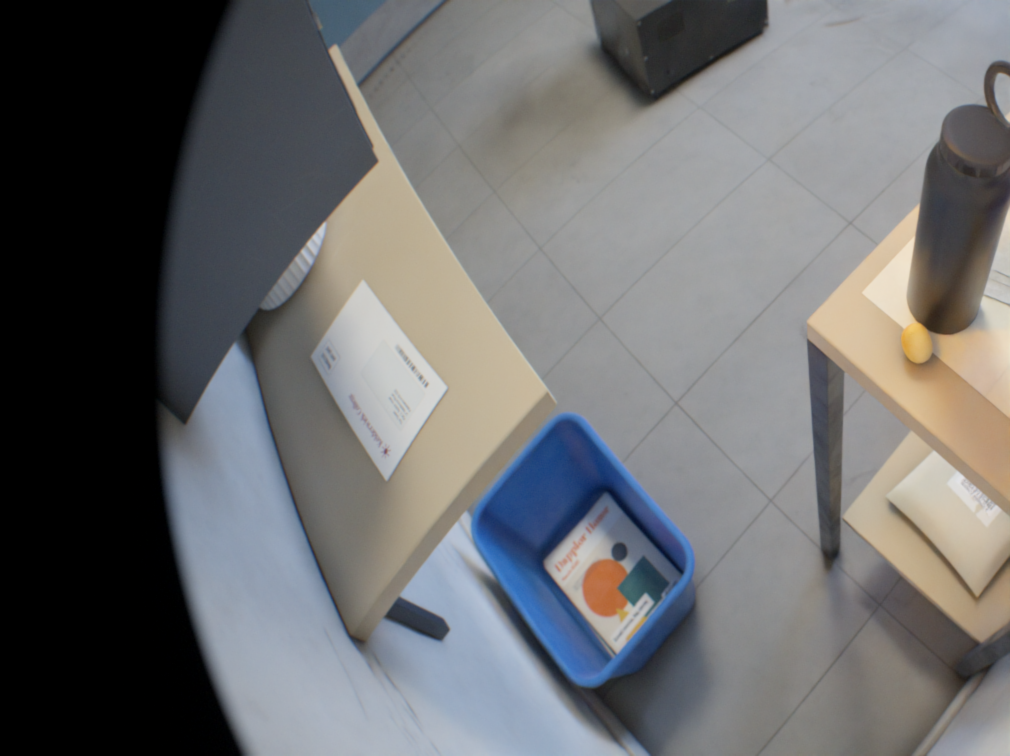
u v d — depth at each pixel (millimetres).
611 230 1691
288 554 410
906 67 2019
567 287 1609
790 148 1841
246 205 307
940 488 1204
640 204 1731
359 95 737
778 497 1428
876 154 1850
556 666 1136
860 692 1267
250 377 515
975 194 526
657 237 1688
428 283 606
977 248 575
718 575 1346
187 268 265
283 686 279
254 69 262
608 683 1224
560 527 1338
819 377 756
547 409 581
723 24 1893
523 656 984
